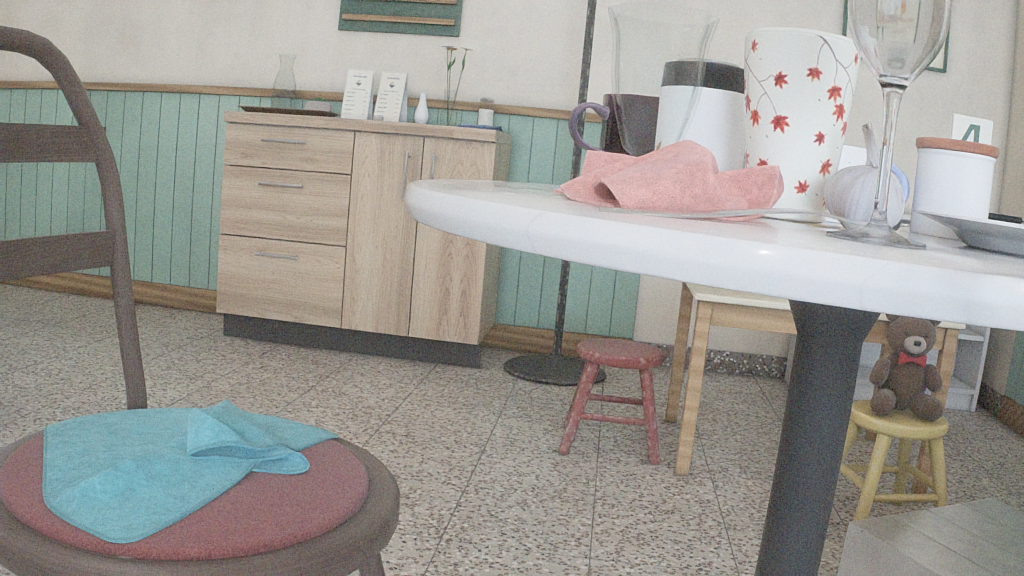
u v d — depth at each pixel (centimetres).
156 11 338.4
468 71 331.6
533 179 334.3
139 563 55.7
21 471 65.2
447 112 322.6
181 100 341.8
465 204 46.2
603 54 326.2
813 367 64.8
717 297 209.5
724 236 36.4
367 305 302.7
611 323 340.0
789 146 58.8
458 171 293.0
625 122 77.8
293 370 280.2
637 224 38.1
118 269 89.7
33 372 238.7
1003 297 32.1
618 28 324.2
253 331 315.4
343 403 250.9
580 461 222.6
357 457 81.4
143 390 91.5
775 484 68.0
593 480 209.7
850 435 196.2
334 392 260.9
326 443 83.7
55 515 58.8
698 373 213.9
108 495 62.1
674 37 322.8
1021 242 49.5
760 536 182.7
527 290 340.9
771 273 34.7
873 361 332.3
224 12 336.1
